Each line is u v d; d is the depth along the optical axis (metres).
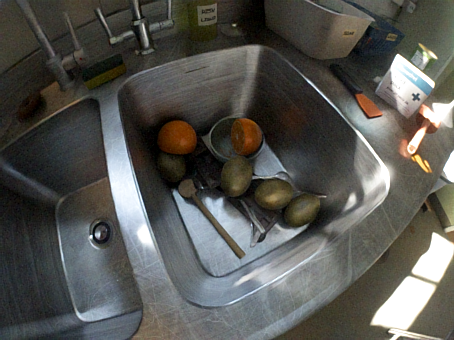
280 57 0.370
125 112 0.320
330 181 0.381
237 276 0.327
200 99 0.464
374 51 0.401
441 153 0.268
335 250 0.194
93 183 0.507
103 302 0.363
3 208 0.259
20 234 0.287
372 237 0.199
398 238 1.026
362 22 0.281
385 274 0.922
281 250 0.375
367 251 0.191
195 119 0.514
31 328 0.189
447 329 0.622
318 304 0.166
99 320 0.339
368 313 0.818
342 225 0.248
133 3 0.263
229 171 0.418
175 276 0.203
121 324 0.243
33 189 0.377
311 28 0.311
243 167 0.419
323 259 0.190
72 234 0.435
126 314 0.353
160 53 0.366
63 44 0.286
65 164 0.403
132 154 0.264
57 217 0.453
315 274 0.183
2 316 0.148
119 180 0.230
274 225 0.467
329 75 0.344
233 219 0.473
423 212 1.090
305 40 0.348
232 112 0.558
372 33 0.327
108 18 0.299
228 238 0.429
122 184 0.227
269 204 0.419
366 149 0.270
